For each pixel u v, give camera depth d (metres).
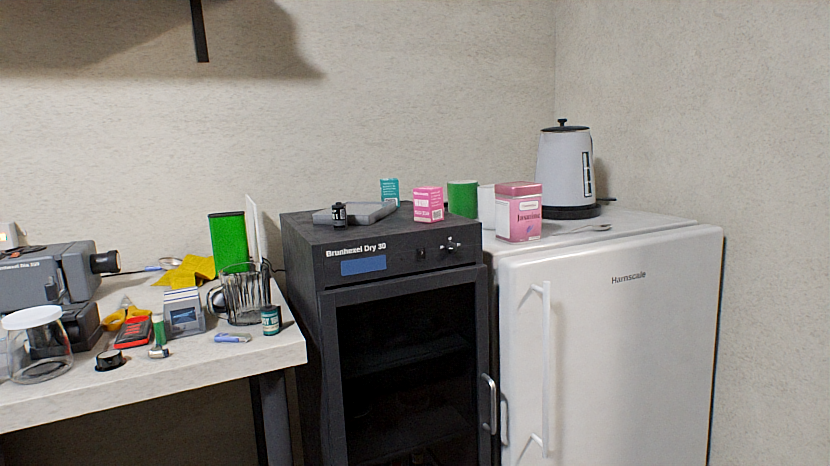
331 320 0.744
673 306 1.029
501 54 1.453
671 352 1.051
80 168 1.088
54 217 1.085
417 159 1.403
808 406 0.984
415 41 1.342
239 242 0.972
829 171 0.902
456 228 0.825
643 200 1.285
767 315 1.033
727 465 1.162
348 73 1.284
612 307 0.959
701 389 1.112
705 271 1.050
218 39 1.152
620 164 1.341
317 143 1.283
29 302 0.904
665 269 1.000
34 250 0.935
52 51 1.036
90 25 1.053
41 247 0.957
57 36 1.035
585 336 0.944
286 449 0.784
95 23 1.056
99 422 1.191
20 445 1.135
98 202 1.112
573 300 0.916
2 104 1.019
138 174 1.134
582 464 1.000
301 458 1.418
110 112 1.093
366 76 1.304
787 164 0.963
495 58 1.447
